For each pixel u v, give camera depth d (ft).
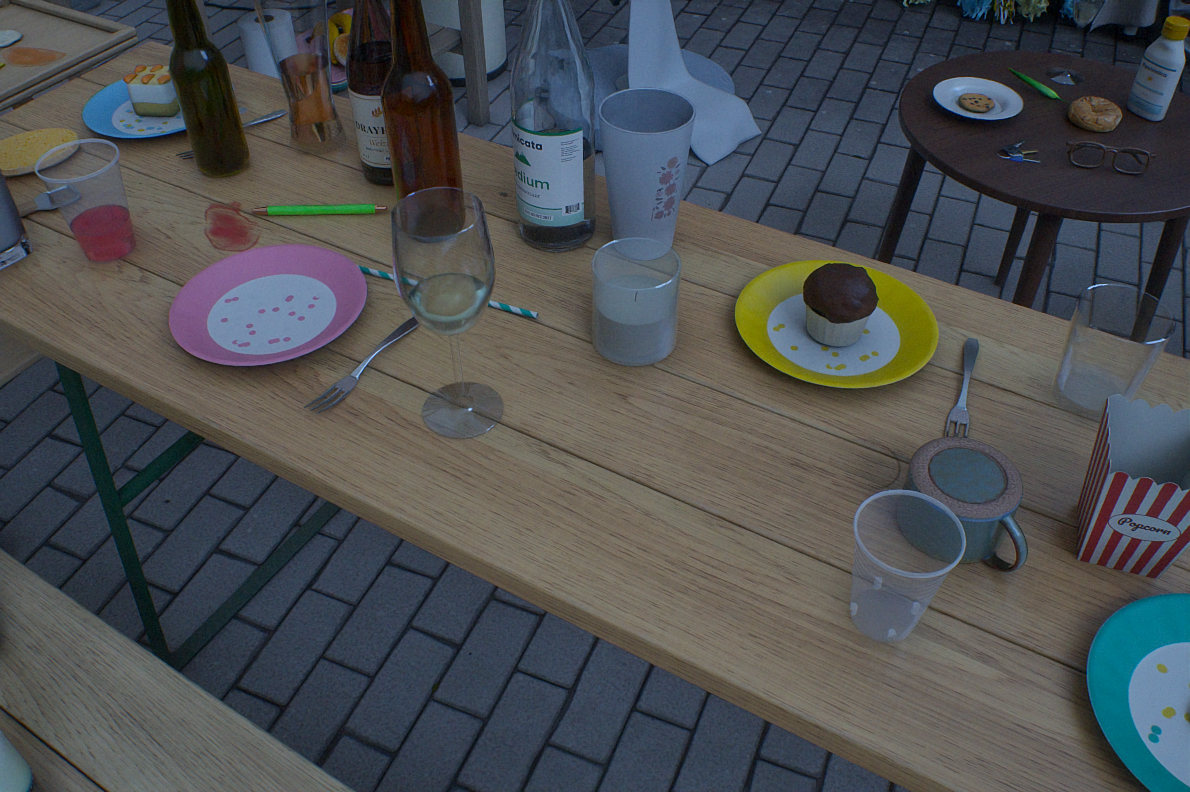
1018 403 2.818
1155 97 5.483
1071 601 2.338
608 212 3.518
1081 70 6.027
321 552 5.596
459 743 4.773
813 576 2.399
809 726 2.147
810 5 10.893
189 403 2.844
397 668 5.068
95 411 6.419
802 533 2.493
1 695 3.237
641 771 4.666
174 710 3.201
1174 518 2.215
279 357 2.903
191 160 3.804
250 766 3.065
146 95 3.979
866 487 2.599
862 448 2.699
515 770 4.674
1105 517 2.286
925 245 7.652
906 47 10.133
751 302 3.091
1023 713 2.134
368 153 3.569
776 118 9.082
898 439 2.721
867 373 2.904
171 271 3.296
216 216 3.524
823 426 2.761
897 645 2.260
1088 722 2.115
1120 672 2.182
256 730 3.152
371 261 3.324
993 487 2.364
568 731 4.816
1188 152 5.334
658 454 2.689
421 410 2.817
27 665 3.318
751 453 2.689
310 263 3.275
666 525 2.516
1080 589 2.362
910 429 2.748
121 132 3.948
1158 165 5.236
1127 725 2.089
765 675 2.209
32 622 3.441
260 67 7.094
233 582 5.453
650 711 4.892
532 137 3.065
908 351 2.949
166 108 4.010
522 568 2.424
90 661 3.331
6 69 4.355
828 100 9.323
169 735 3.138
